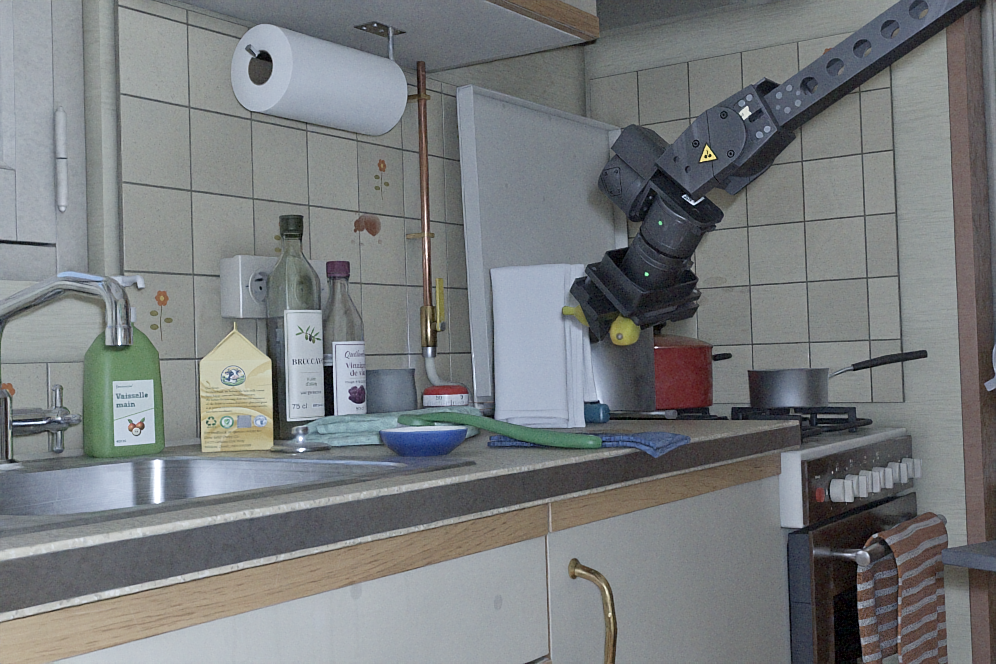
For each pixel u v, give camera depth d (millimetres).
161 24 1513
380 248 1847
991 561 918
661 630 1333
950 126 2006
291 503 830
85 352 1416
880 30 1017
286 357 1533
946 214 2010
